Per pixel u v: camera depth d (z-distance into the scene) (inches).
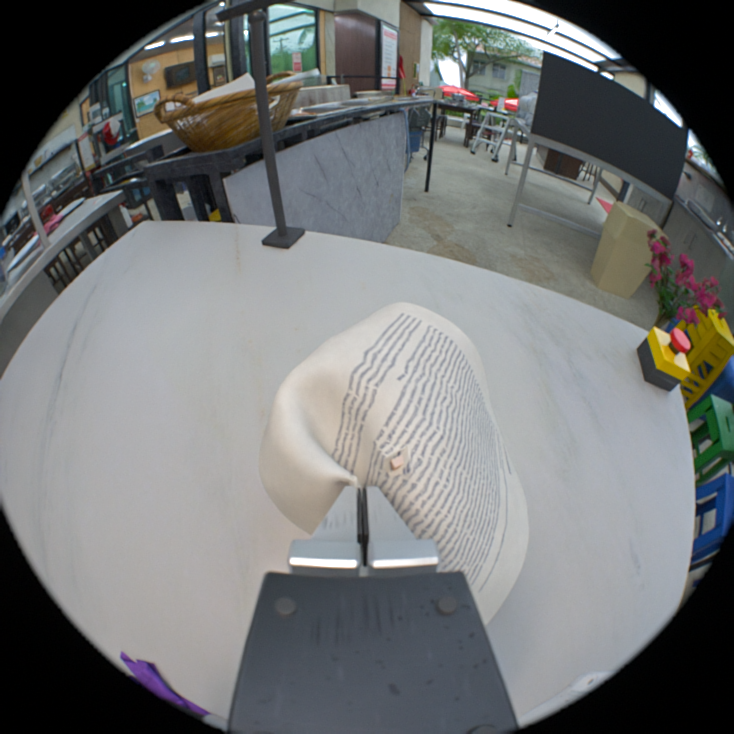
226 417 11.36
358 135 39.41
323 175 35.31
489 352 13.55
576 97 43.38
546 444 10.64
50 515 7.18
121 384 12.14
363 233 56.84
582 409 11.56
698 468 23.92
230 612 6.82
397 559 3.28
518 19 84.21
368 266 17.54
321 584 2.79
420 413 5.89
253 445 10.68
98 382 12.15
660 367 11.24
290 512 6.66
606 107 40.48
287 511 6.75
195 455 10.26
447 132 201.79
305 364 6.53
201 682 4.66
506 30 122.18
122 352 13.45
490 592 5.55
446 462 5.65
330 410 6.52
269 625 2.13
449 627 2.19
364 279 16.74
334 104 46.23
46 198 81.12
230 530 8.64
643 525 7.85
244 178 22.88
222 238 20.48
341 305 15.37
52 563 5.58
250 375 12.65
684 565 5.73
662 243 27.17
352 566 3.21
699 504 24.42
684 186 59.28
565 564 7.63
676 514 7.65
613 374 12.76
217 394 12.01
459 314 15.08
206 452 10.37
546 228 87.35
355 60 148.96
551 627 6.19
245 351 13.48
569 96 44.28
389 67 140.33
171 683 4.13
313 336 14.05
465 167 126.85
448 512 5.28
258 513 9.11
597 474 9.63
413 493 5.32
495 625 6.63
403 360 6.71
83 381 12.14
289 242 18.69
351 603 2.55
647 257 53.39
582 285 67.28
